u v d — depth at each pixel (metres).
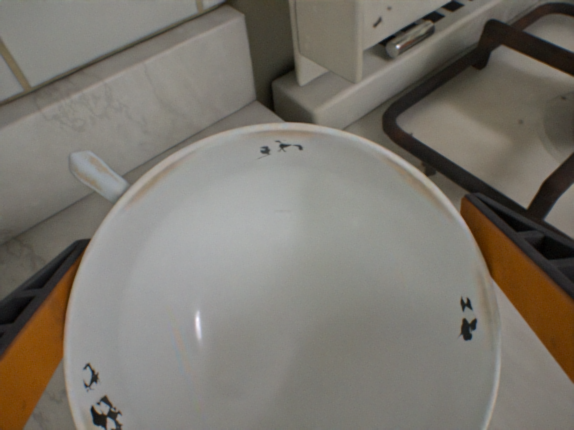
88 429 0.088
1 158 0.200
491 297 0.096
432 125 0.314
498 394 0.170
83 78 0.213
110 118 0.226
